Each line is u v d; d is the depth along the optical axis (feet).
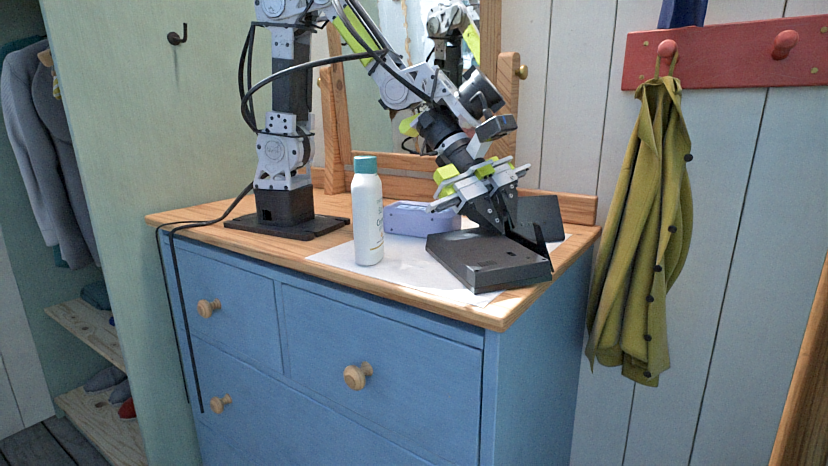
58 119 3.749
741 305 2.357
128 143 2.956
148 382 3.321
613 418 2.942
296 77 2.372
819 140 2.020
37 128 3.649
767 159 2.145
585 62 2.511
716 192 2.299
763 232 2.225
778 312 2.270
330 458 2.504
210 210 3.160
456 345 1.758
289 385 2.582
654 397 2.748
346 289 2.124
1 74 4.064
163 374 3.407
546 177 2.807
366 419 2.230
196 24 3.194
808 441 2.496
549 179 2.799
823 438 2.452
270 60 3.736
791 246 2.173
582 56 2.513
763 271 2.264
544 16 2.579
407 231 2.457
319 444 2.536
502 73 2.569
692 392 2.610
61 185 3.872
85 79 2.707
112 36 2.786
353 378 2.004
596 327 2.443
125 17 2.827
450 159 2.172
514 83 2.586
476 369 1.727
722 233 2.328
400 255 2.162
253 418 2.938
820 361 2.375
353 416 2.288
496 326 1.560
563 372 2.570
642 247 2.224
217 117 3.434
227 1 3.354
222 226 2.739
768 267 2.248
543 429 2.396
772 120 2.099
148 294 3.219
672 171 2.104
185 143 3.265
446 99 2.178
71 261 4.047
